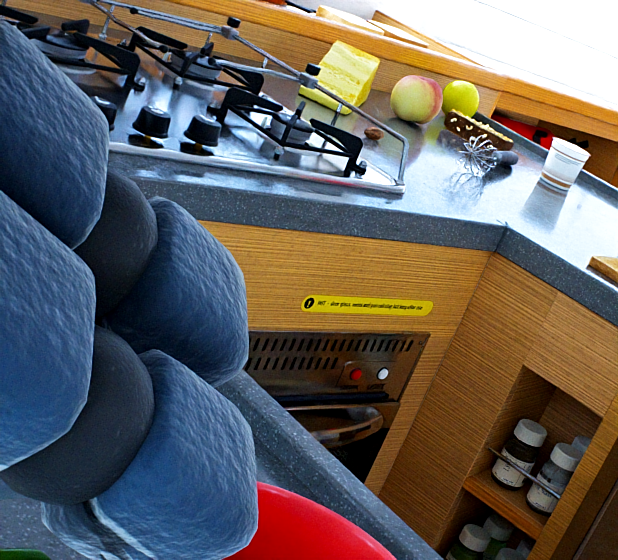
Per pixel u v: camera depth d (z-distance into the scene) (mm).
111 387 83
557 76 2850
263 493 400
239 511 90
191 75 1357
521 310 1327
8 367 72
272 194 1049
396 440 1421
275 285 1132
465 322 1371
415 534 580
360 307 1237
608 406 1270
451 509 1405
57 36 1218
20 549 390
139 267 97
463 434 1382
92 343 80
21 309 74
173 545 90
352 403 1290
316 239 1136
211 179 1012
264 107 1290
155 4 1585
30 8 1458
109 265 95
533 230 1428
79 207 88
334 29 1818
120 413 83
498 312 1345
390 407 1331
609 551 1267
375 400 1324
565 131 2812
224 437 93
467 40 2651
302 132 1281
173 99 1272
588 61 2878
